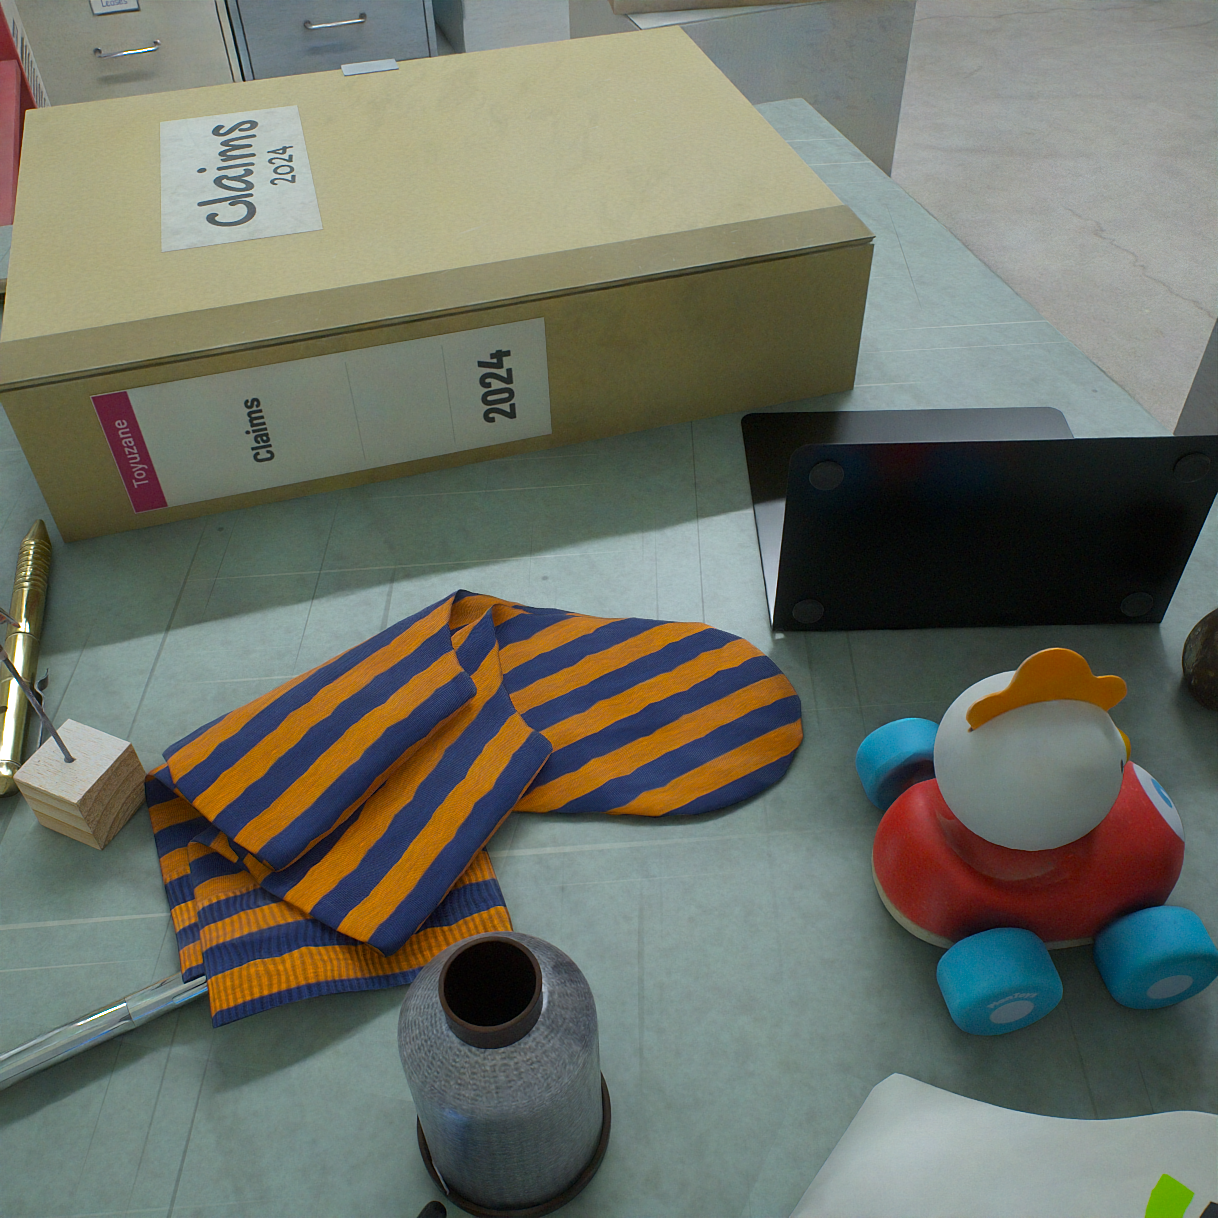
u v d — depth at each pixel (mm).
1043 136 2728
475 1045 262
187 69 2842
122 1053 332
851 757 399
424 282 473
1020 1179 252
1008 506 397
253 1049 332
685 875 368
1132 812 330
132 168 548
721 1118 317
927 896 332
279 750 380
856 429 522
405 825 371
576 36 1891
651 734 402
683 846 376
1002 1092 320
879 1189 267
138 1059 331
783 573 417
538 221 507
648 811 381
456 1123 265
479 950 273
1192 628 437
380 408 480
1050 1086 321
